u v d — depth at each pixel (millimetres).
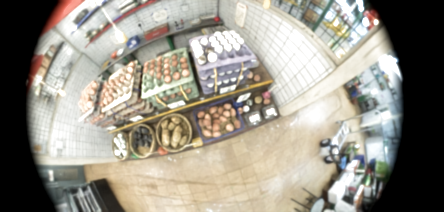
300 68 404
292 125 1367
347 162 737
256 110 720
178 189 1084
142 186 1053
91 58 713
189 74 455
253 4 468
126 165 1166
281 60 530
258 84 662
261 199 973
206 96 638
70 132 348
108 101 359
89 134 639
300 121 1381
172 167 1211
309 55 312
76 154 349
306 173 1027
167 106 594
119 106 415
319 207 435
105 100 342
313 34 248
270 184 1059
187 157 1270
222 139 655
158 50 1384
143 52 1271
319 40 234
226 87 572
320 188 826
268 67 695
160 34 987
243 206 957
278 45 494
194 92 560
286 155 1202
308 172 1026
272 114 669
